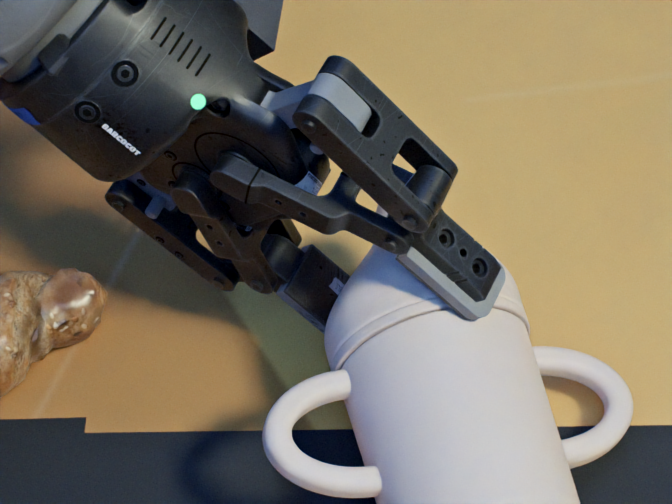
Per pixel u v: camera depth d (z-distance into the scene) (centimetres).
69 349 75.7
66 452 73.4
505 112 78.1
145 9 60.4
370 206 76.9
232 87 61.7
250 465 71.9
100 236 78.2
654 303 72.7
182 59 60.9
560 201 75.6
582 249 74.4
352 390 67.0
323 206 63.3
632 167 75.9
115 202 69.9
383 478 65.1
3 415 74.7
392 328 66.1
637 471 69.3
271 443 65.3
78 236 78.4
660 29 79.0
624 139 76.6
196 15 61.5
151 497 71.9
